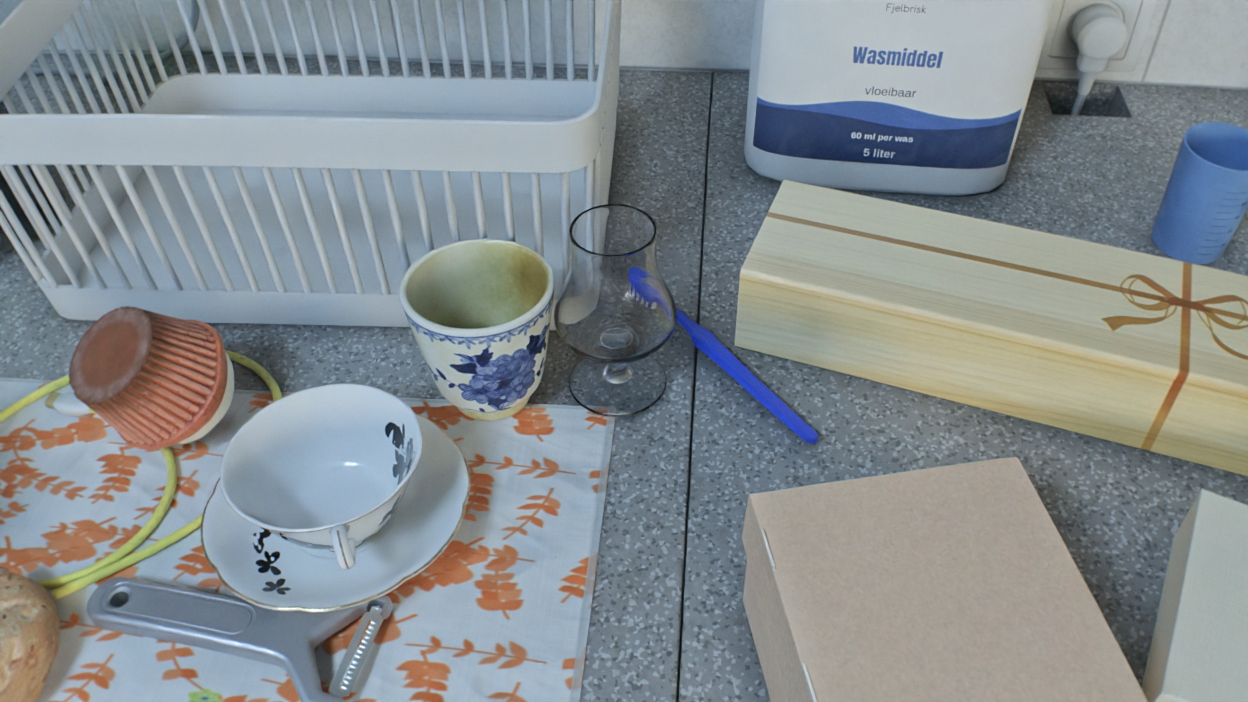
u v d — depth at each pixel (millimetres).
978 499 465
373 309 653
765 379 634
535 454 594
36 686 485
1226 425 560
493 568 542
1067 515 563
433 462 573
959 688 404
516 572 540
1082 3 816
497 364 562
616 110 841
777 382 632
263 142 561
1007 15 652
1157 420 575
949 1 650
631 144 808
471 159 563
